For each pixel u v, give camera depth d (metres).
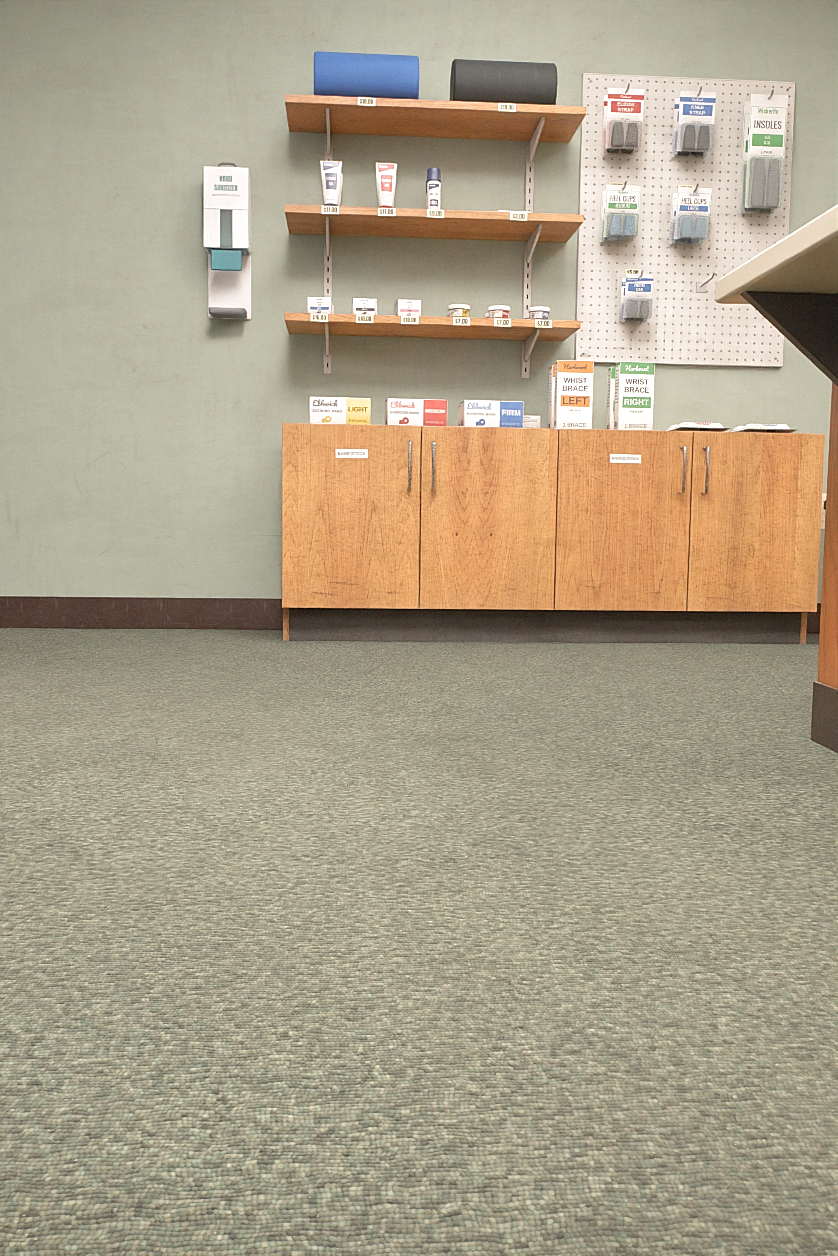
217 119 3.378
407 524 3.162
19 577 3.470
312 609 3.236
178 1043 0.775
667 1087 0.724
